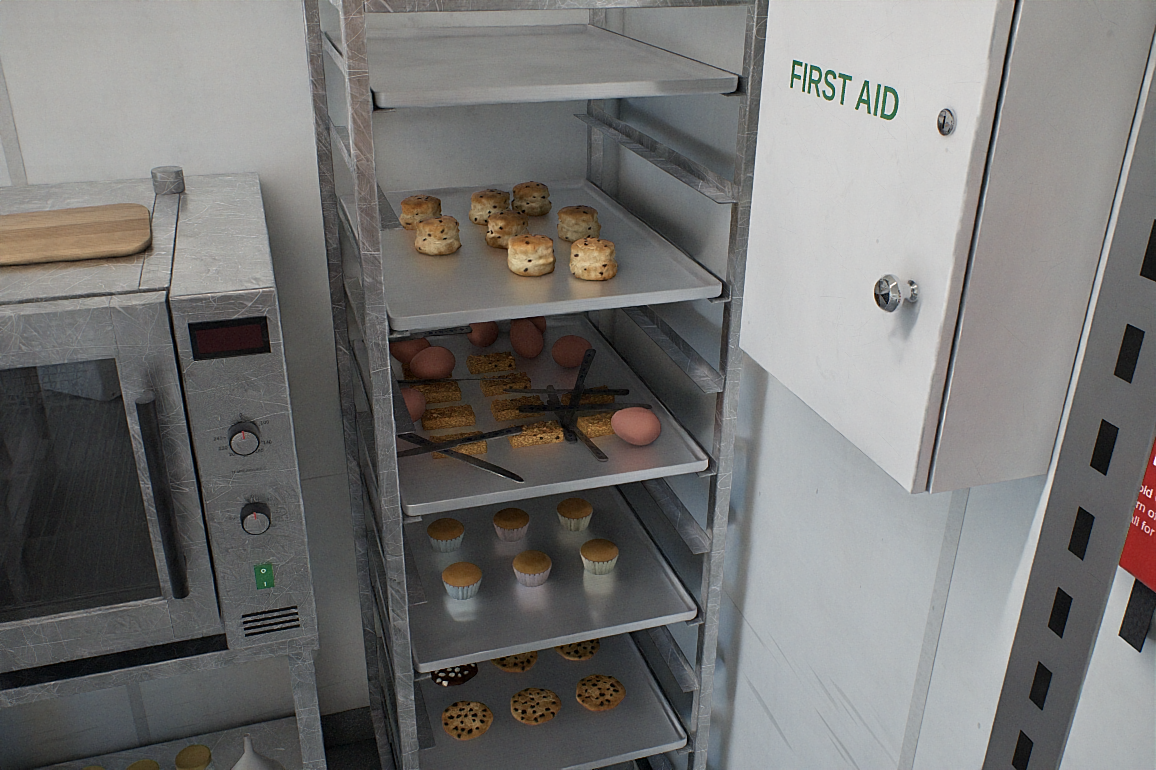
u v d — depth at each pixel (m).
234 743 2.176
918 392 0.905
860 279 0.971
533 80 1.347
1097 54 0.796
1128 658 0.910
